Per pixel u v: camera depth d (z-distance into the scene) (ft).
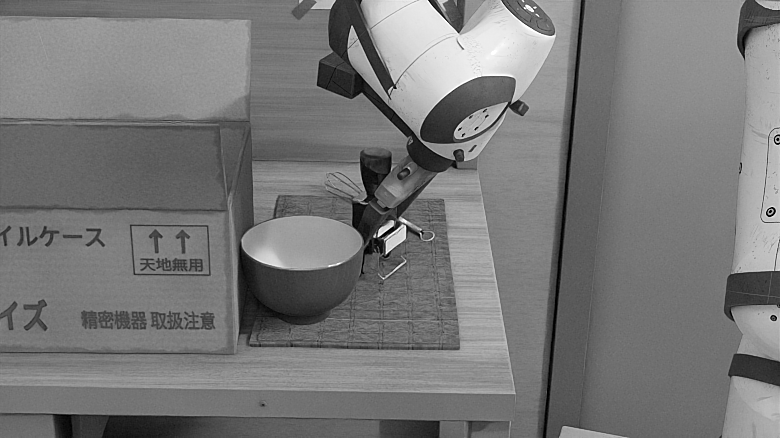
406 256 4.791
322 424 6.352
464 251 4.869
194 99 4.600
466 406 3.960
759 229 2.711
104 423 4.584
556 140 5.688
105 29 4.592
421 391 3.947
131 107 4.594
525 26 3.788
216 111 4.602
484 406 3.960
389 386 3.968
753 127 2.808
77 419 4.207
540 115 5.636
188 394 3.939
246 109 4.605
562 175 5.762
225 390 3.933
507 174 5.760
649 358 6.327
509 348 6.160
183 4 5.368
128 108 4.594
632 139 5.816
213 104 4.602
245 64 4.605
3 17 4.583
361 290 4.530
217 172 3.754
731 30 5.592
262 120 5.596
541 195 5.806
